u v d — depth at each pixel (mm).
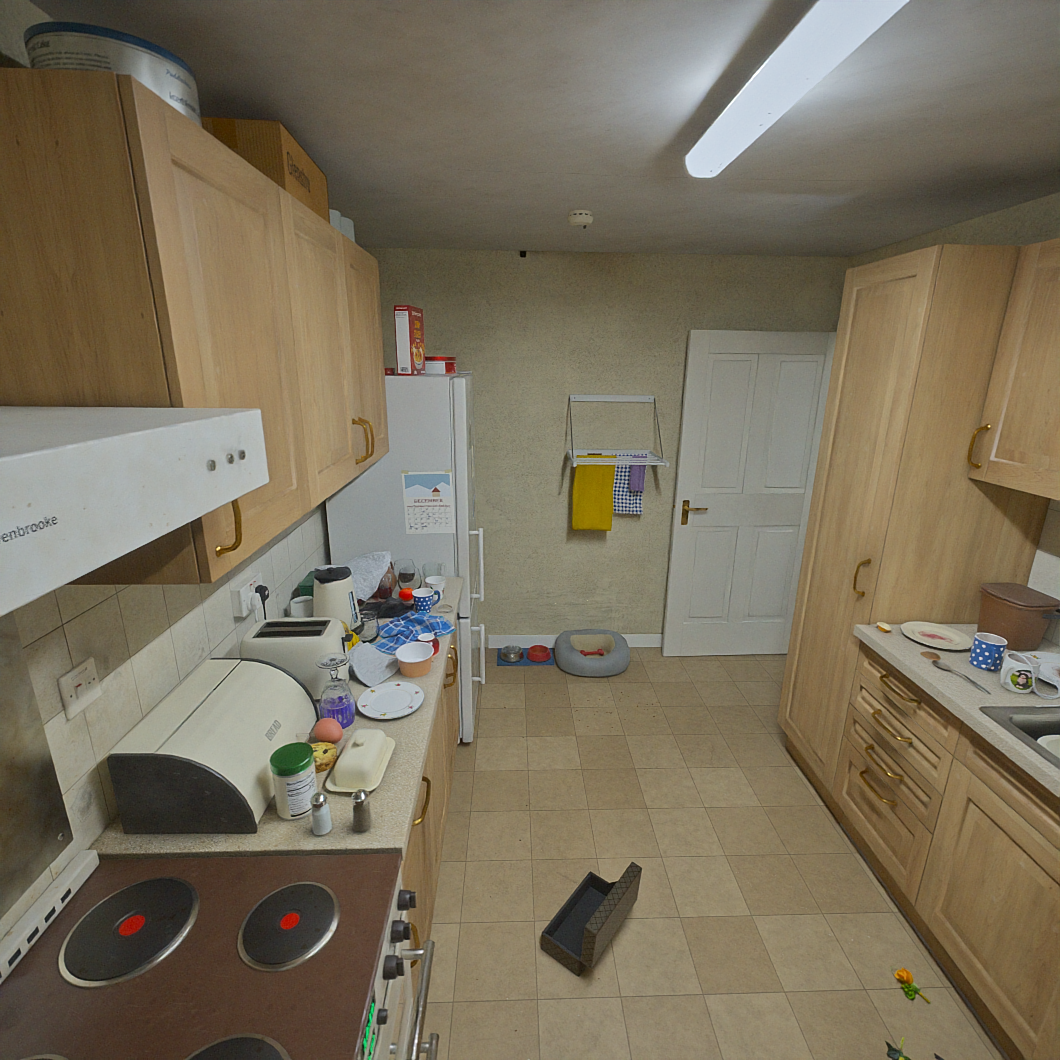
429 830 1720
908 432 1915
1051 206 2004
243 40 1092
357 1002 857
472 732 2785
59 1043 802
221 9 996
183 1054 791
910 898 1868
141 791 1116
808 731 2511
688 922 1955
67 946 925
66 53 854
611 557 3662
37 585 460
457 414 2342
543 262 3154
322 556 2500
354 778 1261
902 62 1142
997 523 2020
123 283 823
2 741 925
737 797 2521
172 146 847
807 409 3311
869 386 2085
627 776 2640
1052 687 1713
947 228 2480
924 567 2058
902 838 1908
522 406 3371
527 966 1807
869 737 2091
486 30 1048
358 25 1038
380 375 2197
